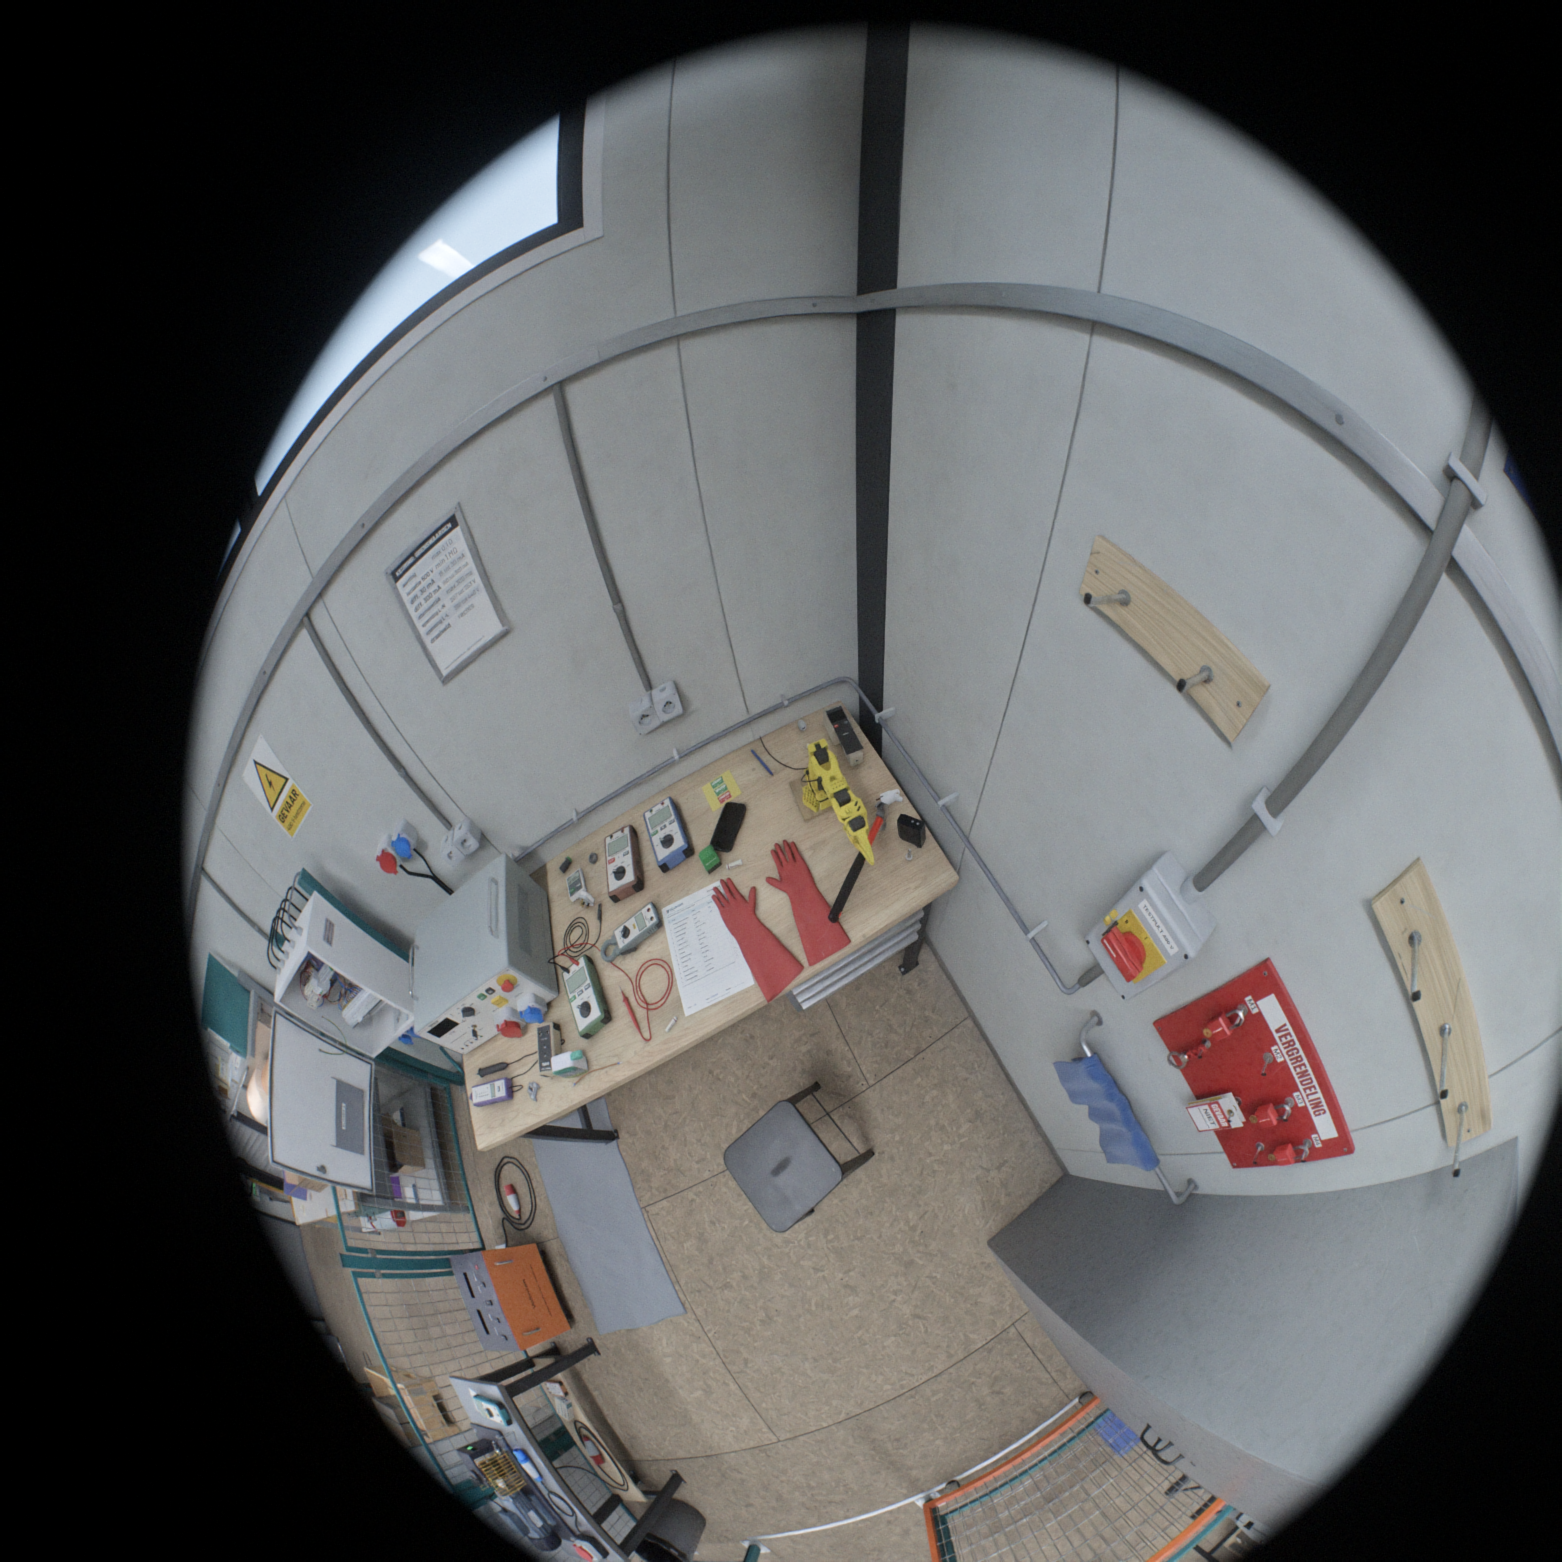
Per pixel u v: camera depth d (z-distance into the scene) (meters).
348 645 0.281
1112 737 0.613
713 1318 1.082
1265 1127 0.460
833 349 0.619
